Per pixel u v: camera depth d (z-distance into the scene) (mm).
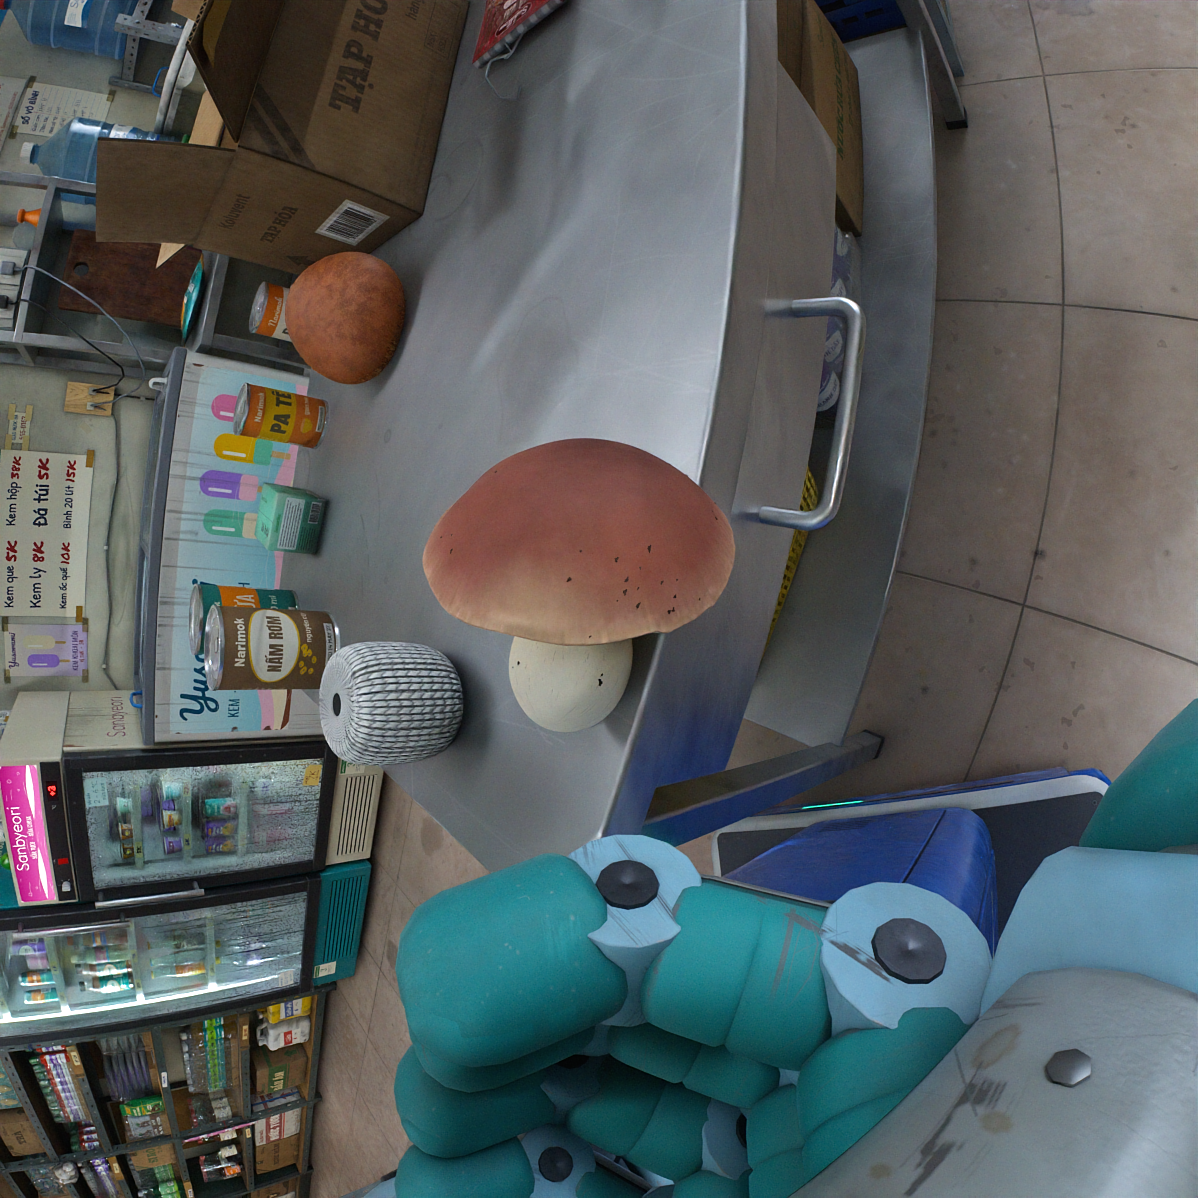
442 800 356
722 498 208
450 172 327
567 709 208
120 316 1262
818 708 589
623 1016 56
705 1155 59
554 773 271
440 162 338
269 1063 2544
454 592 181
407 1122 70
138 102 1127
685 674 234
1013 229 378
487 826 316
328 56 266
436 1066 63
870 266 451
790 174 184
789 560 611
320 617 494
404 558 392
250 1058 2594
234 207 362
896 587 647
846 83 348
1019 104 282
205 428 1228
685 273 187
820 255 217
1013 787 412
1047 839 369
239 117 261
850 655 552
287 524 509
